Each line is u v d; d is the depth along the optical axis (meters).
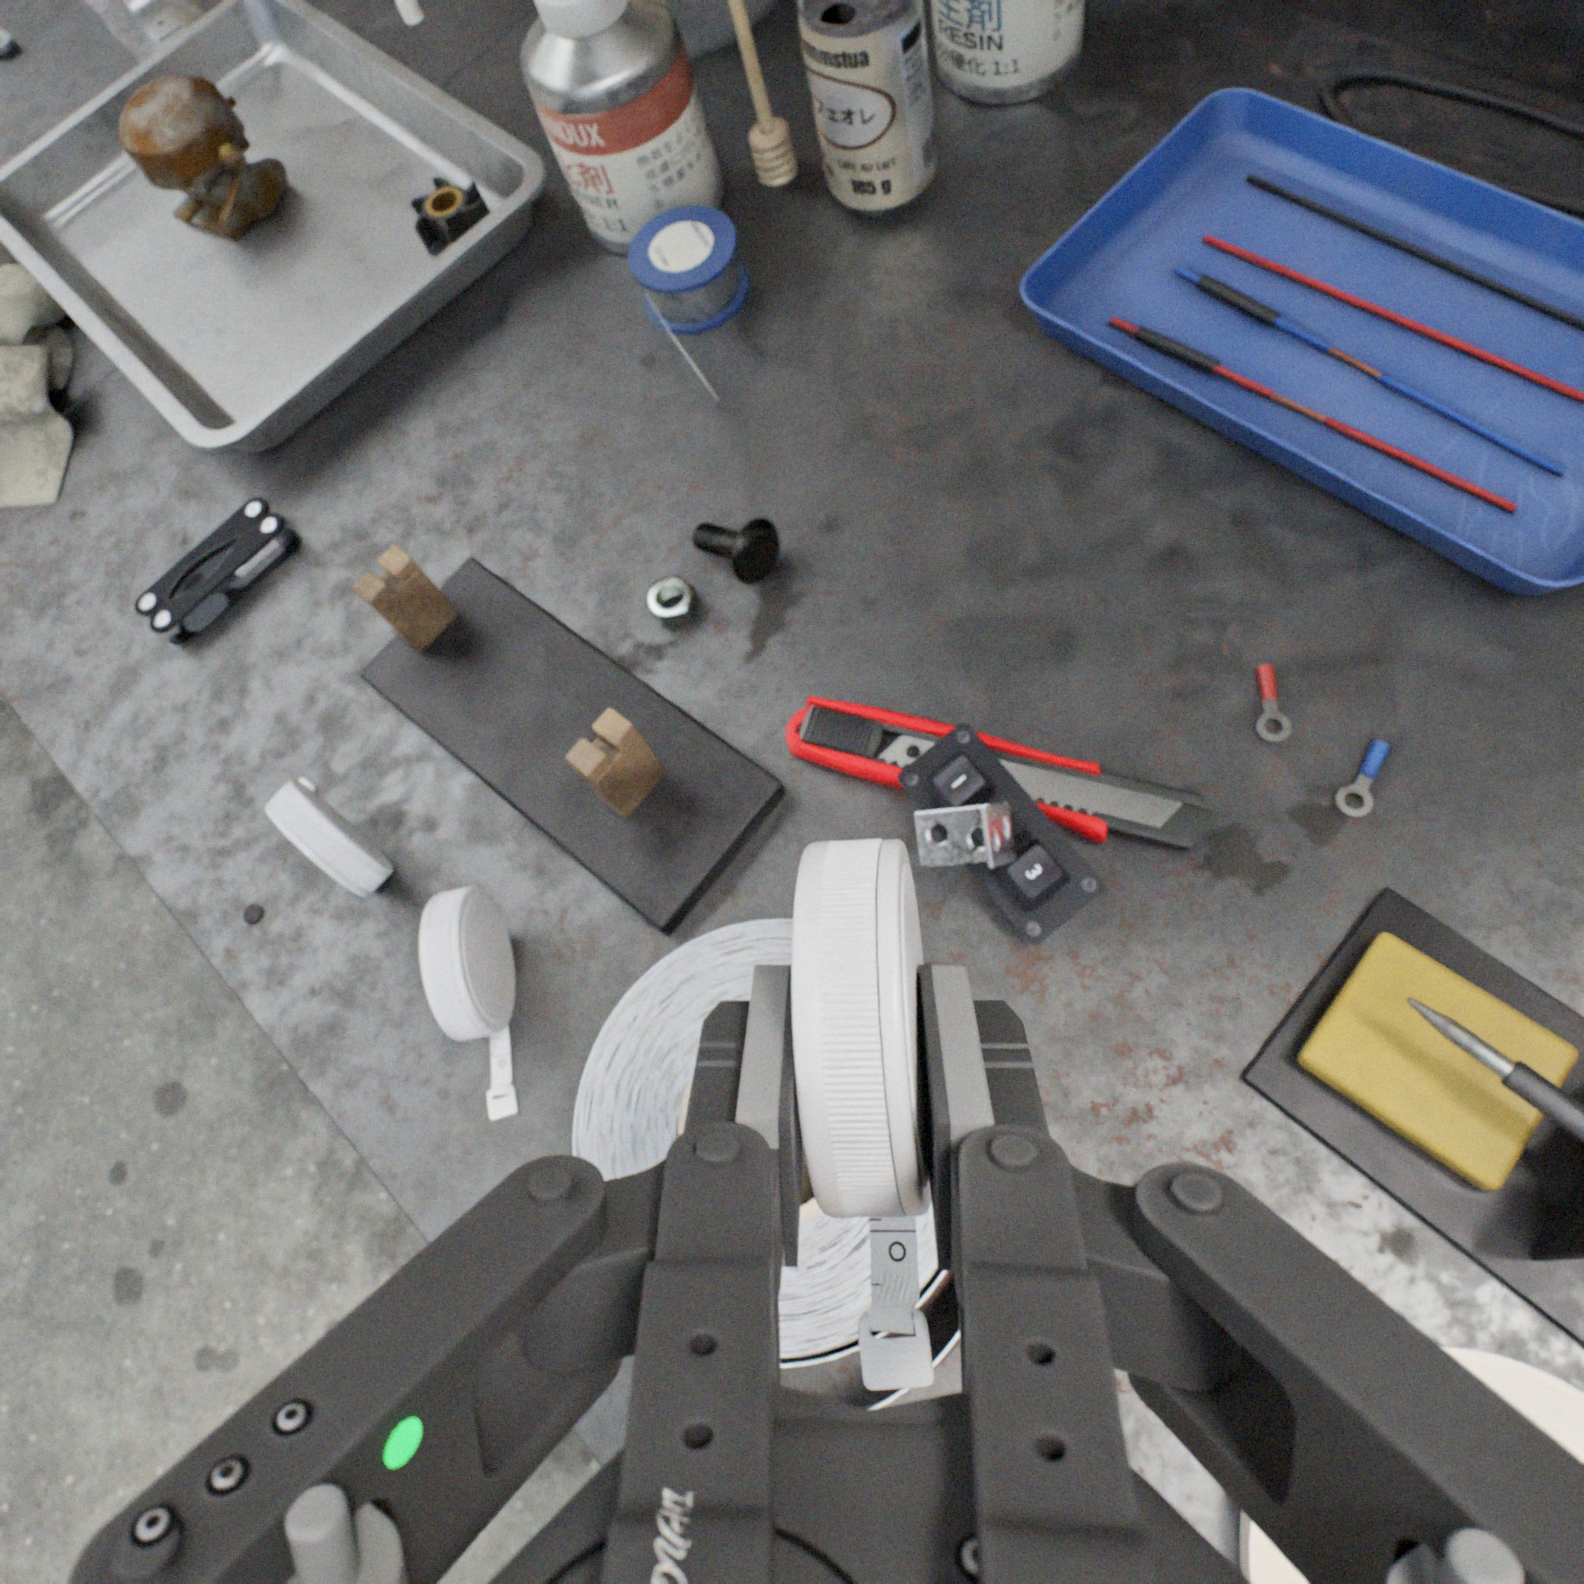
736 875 0.453
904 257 0.571
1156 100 0.581
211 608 0.557
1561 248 0.481
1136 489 0.490
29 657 0.578
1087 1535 0.090
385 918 0.476
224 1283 1.270
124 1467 1.211
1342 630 0.445
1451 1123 0.355
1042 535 0.490
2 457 0.640
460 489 0.566
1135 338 0.514
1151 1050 0.396
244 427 0.566
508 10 0.726
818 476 0.526
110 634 0.573
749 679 0.489
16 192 0.707
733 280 0.570
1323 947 0.399
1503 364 0.472
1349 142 0.519
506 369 0.594
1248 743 0.434
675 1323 0.112
